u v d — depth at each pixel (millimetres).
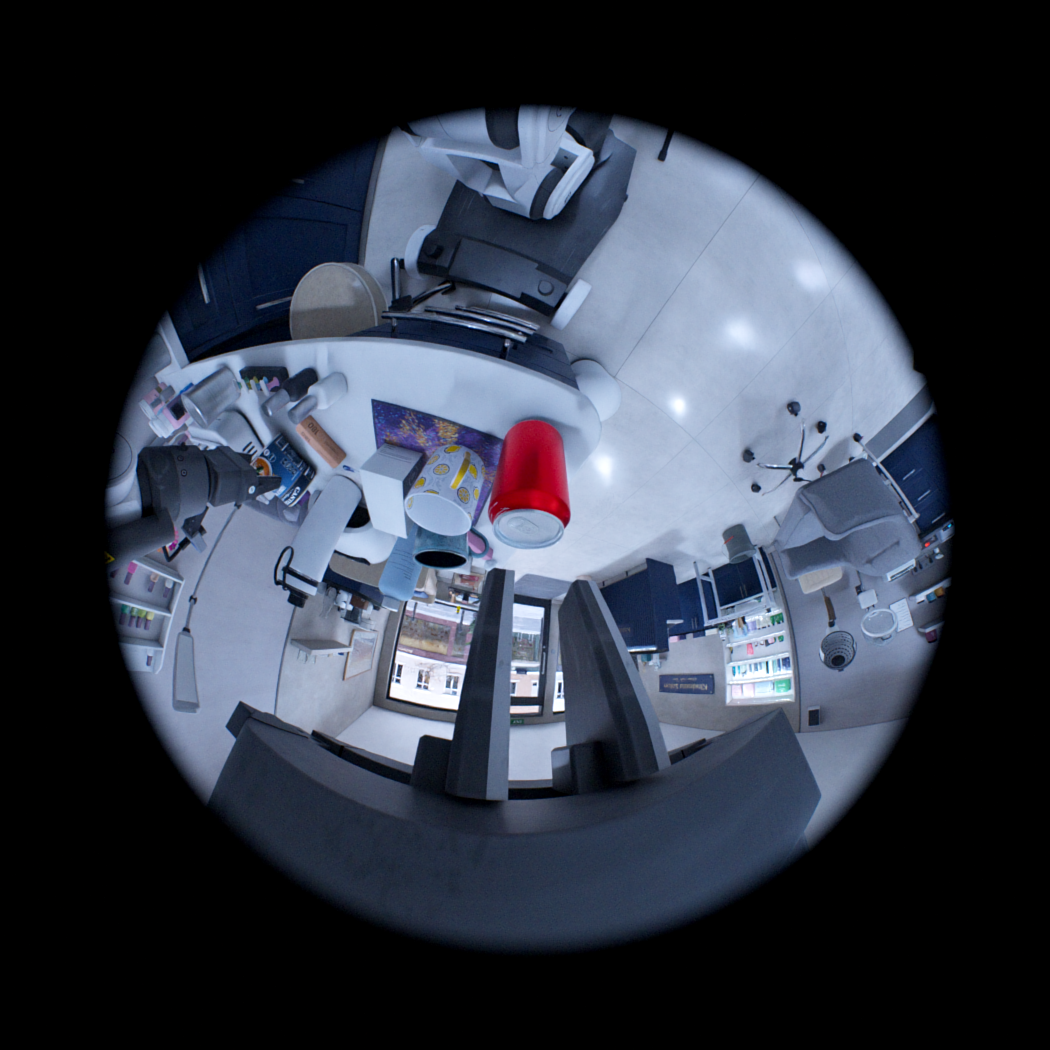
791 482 787
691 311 340
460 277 285
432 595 2999
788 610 1159
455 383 159
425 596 2752
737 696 1328
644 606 1965
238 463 90
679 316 377
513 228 166
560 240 194
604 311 450
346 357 113
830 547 387
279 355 74
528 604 3878
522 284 315
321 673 933
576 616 58
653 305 378
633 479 1181
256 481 120
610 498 1363
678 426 804
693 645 2407
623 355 588
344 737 931
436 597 3284
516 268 271
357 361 121
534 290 322
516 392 168
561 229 163
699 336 411
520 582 3193
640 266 263
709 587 2286
